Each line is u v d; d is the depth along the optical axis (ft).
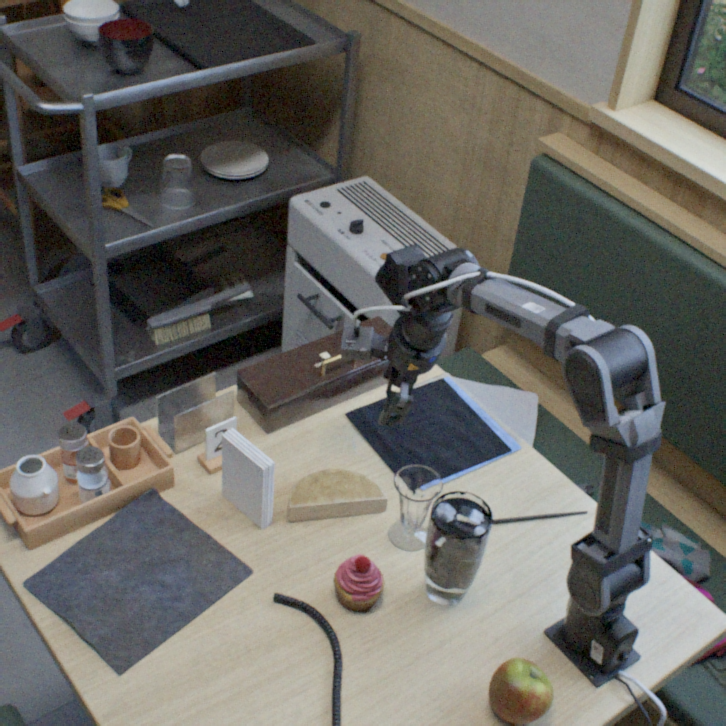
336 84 8.360
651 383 3.716
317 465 5.012
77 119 11.015
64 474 4.723
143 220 7.653
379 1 7.535
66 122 10.952
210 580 4.421
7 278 9.792
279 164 8.484
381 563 4.592
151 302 8.776
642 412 3.749
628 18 5.842
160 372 8.976
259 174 8.336
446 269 4.236
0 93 10.297
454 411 5.370
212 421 5.017
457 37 7.016
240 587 4.424
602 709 4.121
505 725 4.031
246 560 4.537
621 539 3.896
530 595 4.528
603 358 3.595
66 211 7.696
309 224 7.466
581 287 6.535
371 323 5.561
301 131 9.008
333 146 8.697
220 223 10.798
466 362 7.133
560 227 6.501
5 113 7.714
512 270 7.004
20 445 8.172
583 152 6.423
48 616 4.220
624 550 3.948
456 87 7.238
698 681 5.326
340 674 4.105
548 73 6.515
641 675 4.258
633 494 3.799
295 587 4.451
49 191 7.885
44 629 4.171
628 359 3.640
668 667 4.299
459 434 5.243
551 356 3.832
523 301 3.963
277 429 5.160
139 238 7.433
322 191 7.682
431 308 4.380
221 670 4.107
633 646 4.366
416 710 4.049
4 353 8.981
